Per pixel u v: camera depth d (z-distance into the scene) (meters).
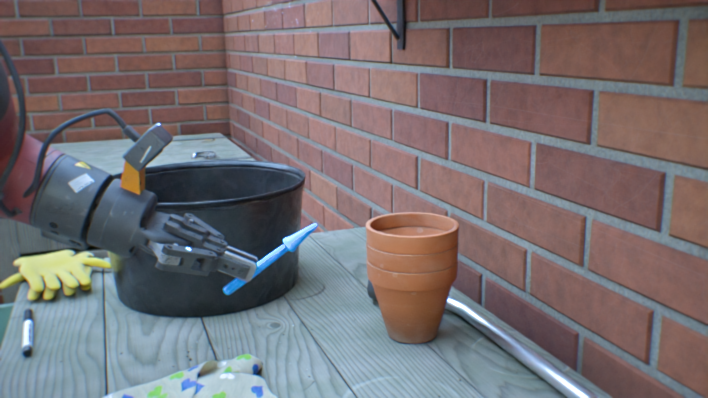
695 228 0.602
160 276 0.885
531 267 0.849
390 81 1.204
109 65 2.596
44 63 2.517
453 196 1.026
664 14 0.616
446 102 1.015
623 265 0.693
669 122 0.617
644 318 0.672
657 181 0.638
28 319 0.878
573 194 0.757
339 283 1.016
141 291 0.905
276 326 0.870
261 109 2.212
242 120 2.538
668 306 0.642
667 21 0.611
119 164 2.118
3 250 1.880
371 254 0.792
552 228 0.799
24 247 1.897
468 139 0.966
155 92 2.675
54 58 2.528
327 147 1.598
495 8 0.866
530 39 0.805
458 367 0.754
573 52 0.734
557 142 0.781
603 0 0.687
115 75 2.610
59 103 2.567
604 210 0.712
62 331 0.867
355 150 1.410
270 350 0.803
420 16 1.068
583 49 0.718
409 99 1.138
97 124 2.626
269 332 0.852
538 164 0.814
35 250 1.909
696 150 0.592
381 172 1.286
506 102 0.865
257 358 0.744
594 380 0.754
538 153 0.812
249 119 2.424
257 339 0.833
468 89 0.950
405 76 1.144
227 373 0.704
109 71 2.603
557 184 0.783
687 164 0.605
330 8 1.472
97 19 2.548
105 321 0.901
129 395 0.690
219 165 1.134
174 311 0.898
